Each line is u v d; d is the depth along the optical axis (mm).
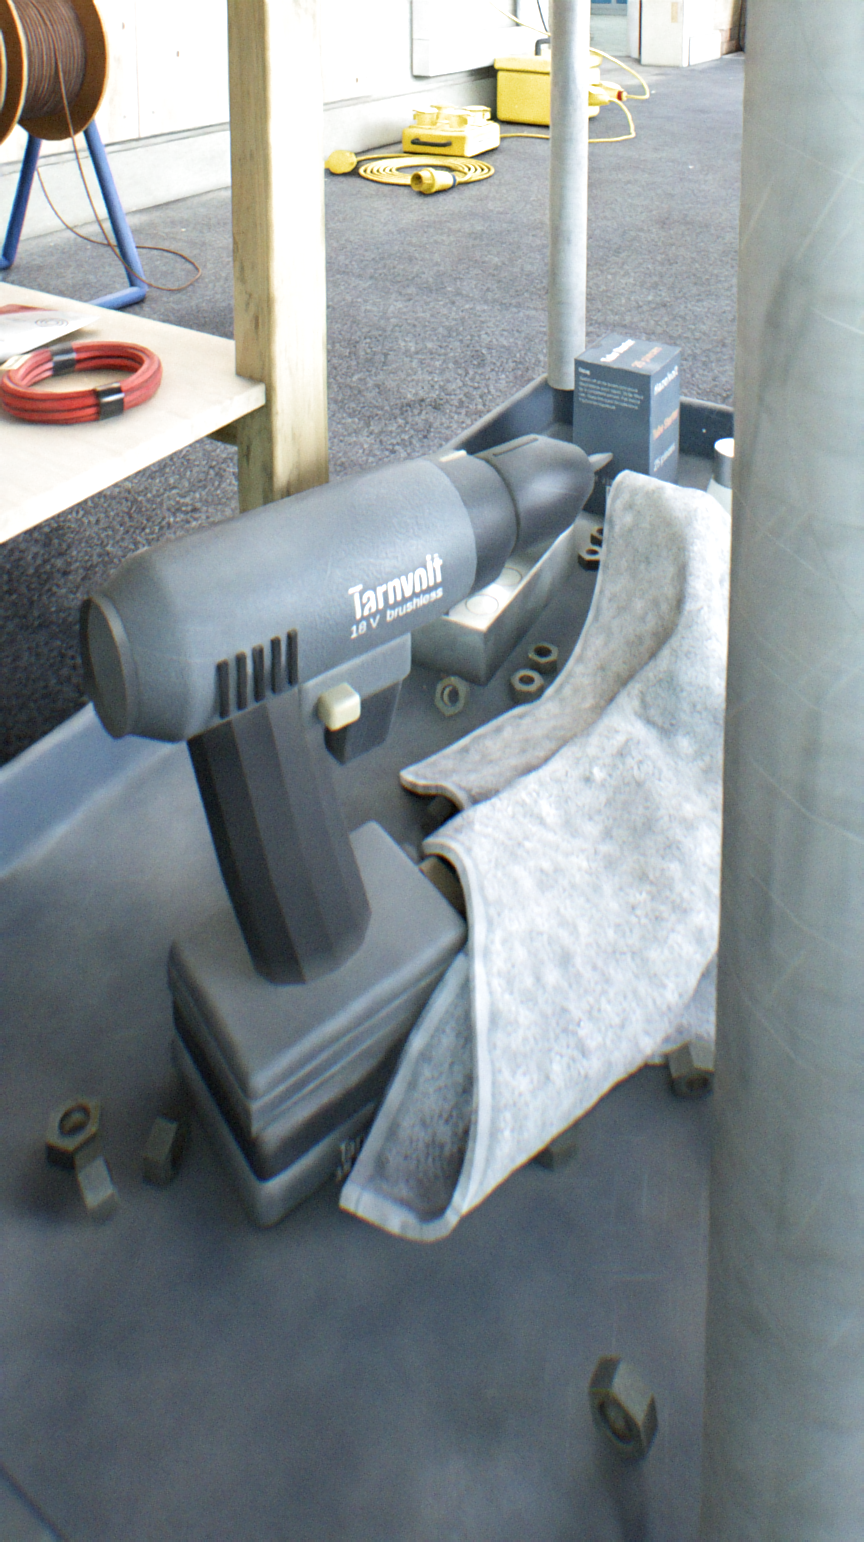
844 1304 149
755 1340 156
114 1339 325
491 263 1951
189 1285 338
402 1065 373
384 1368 319
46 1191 364
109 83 2267
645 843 470
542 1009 383
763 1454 157
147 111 2361
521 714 586
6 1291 337
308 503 375
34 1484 294
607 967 412
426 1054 377
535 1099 360
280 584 345
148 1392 313
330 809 379
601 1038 386
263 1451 301
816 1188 149
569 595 702
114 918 467
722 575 588
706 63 5487
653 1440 303
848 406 136
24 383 831
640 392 774
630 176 2711
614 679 586
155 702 320
